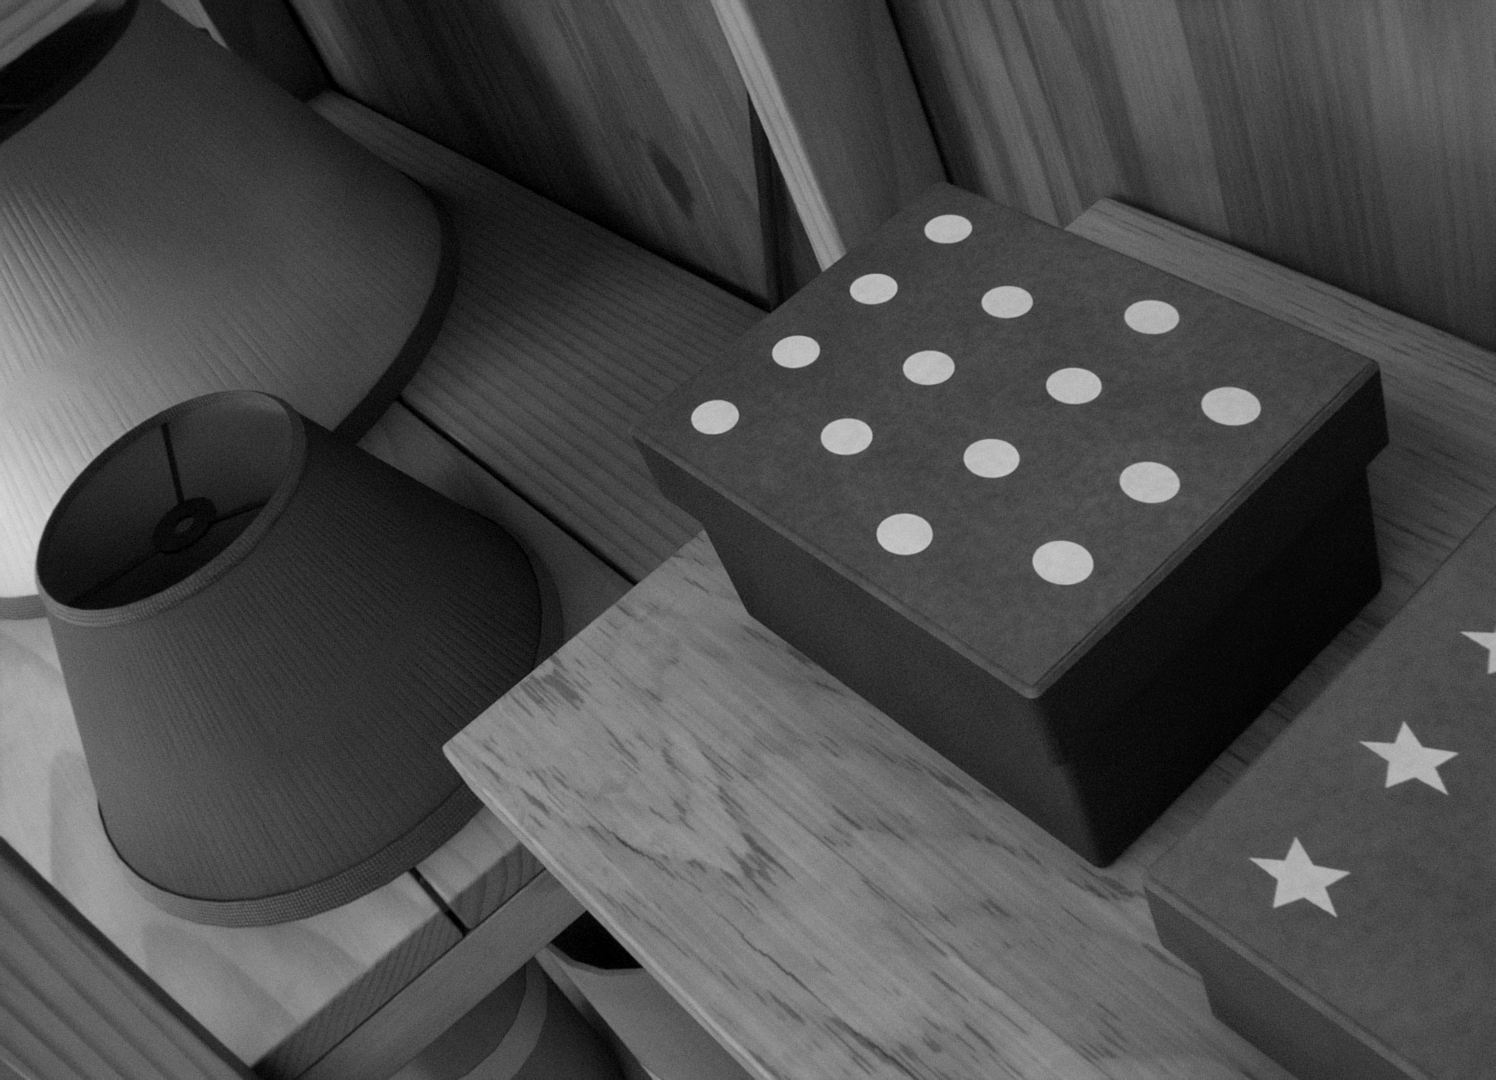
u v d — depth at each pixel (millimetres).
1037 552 324
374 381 802
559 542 698
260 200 779
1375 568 365
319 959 590
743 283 772
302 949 595
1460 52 355
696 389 393
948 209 407
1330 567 353
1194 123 448
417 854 604
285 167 797
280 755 585
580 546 692
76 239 731
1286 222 444
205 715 579
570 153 833
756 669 419
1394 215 408
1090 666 309
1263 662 352
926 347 376
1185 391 340
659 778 406
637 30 681
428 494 657
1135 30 441
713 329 760
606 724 423
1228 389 336
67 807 690
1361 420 331
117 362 746
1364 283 435
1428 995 254
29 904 469
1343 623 366
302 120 833
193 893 614
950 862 363
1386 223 412
